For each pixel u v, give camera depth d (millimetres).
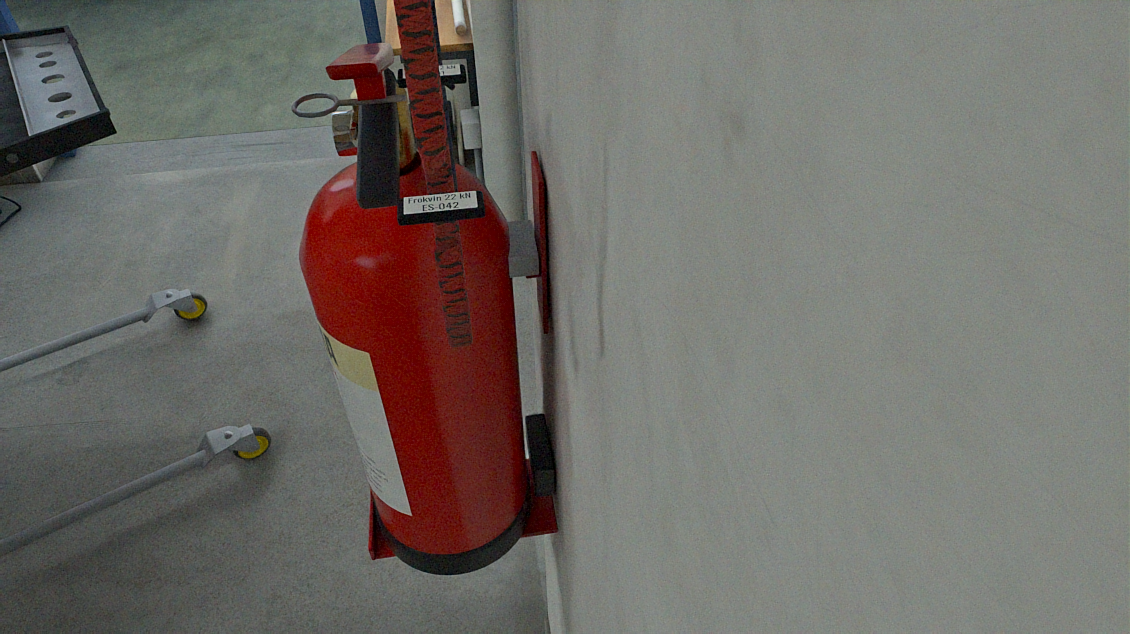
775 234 132
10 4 3415
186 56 2995
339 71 349
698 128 168
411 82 275
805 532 134
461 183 504
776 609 153
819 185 114
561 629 908
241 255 2061
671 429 227
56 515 1469
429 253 472
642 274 242
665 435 236
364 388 539
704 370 185
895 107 92
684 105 177
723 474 179
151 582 1365
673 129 188
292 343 1810
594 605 502
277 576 1371
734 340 160
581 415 453
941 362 88
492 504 658
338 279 478
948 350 87
